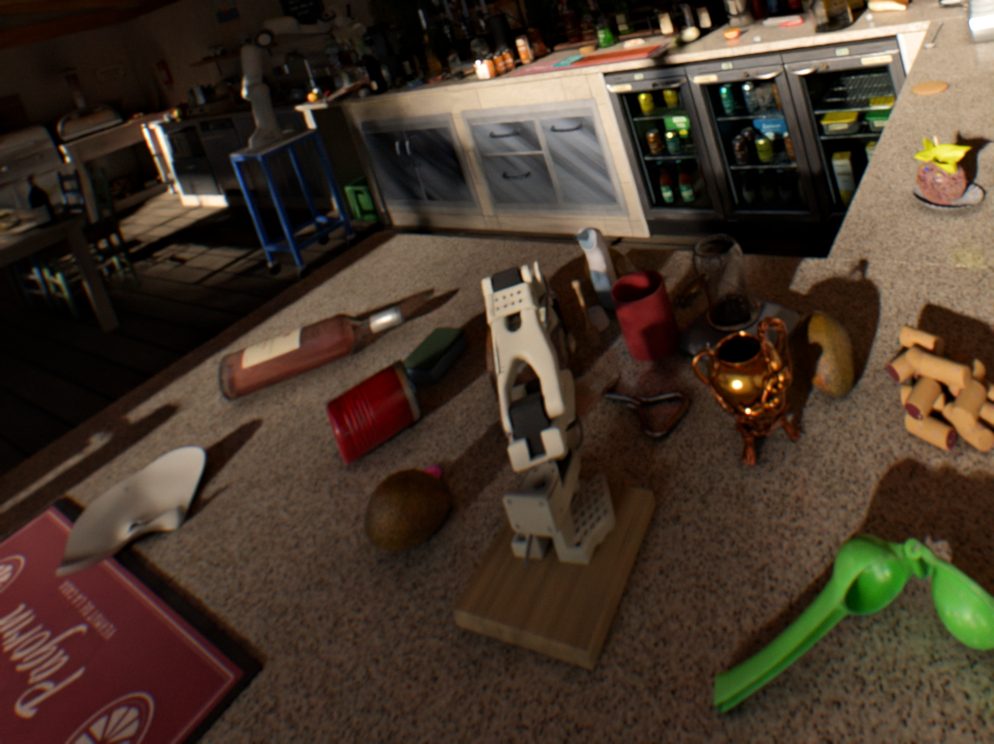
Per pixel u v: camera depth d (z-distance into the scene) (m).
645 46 3.265
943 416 0.693
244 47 3.975
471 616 0.620
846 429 0.727
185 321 3.777
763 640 0.550
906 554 0.538
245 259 4.521
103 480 1.013
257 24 6.270
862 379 0.790
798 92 2.631
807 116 2.636
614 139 3.201
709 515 0.671
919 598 0.549
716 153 2.905
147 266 4.973
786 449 0.722
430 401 0.973
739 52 2.700
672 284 1.106
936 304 0.883
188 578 0.782
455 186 3.938
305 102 4.946
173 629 0.715
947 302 0.881
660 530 0.669
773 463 0.710
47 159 6.753
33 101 7.240
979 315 0.842
